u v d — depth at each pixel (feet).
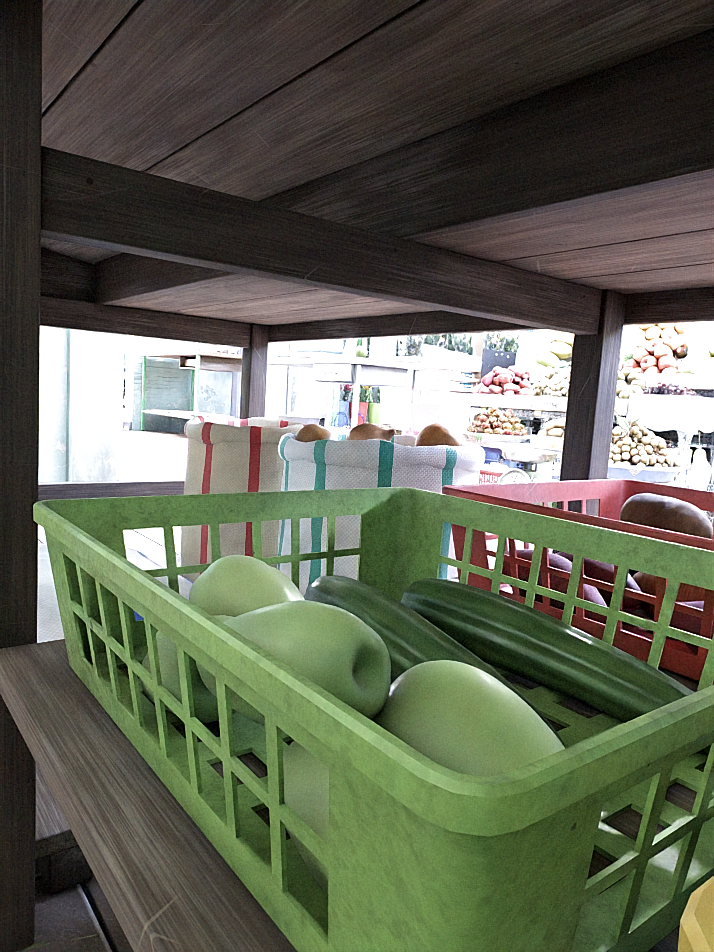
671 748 0.682
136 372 22.921
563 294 2.968
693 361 11.566
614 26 1.553
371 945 0.684
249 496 1.970
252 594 1.609
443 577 3.201
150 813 1.103
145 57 2.063
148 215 1.850
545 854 0.619
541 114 1.888
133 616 1.760
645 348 12.541
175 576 1.830
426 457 3.075
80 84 2.311
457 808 0.529
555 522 1.862
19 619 1.763
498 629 1.701
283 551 3.360
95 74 2.223
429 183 2.243
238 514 1.948
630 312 3.215
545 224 2.105
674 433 12.145
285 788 0.937
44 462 8.468
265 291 3.884
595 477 3.256
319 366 13.101
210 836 1.020
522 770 0.554
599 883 0.713
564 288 2.967
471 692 1.082
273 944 0.857
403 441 4.022
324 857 0.734
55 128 2.715
